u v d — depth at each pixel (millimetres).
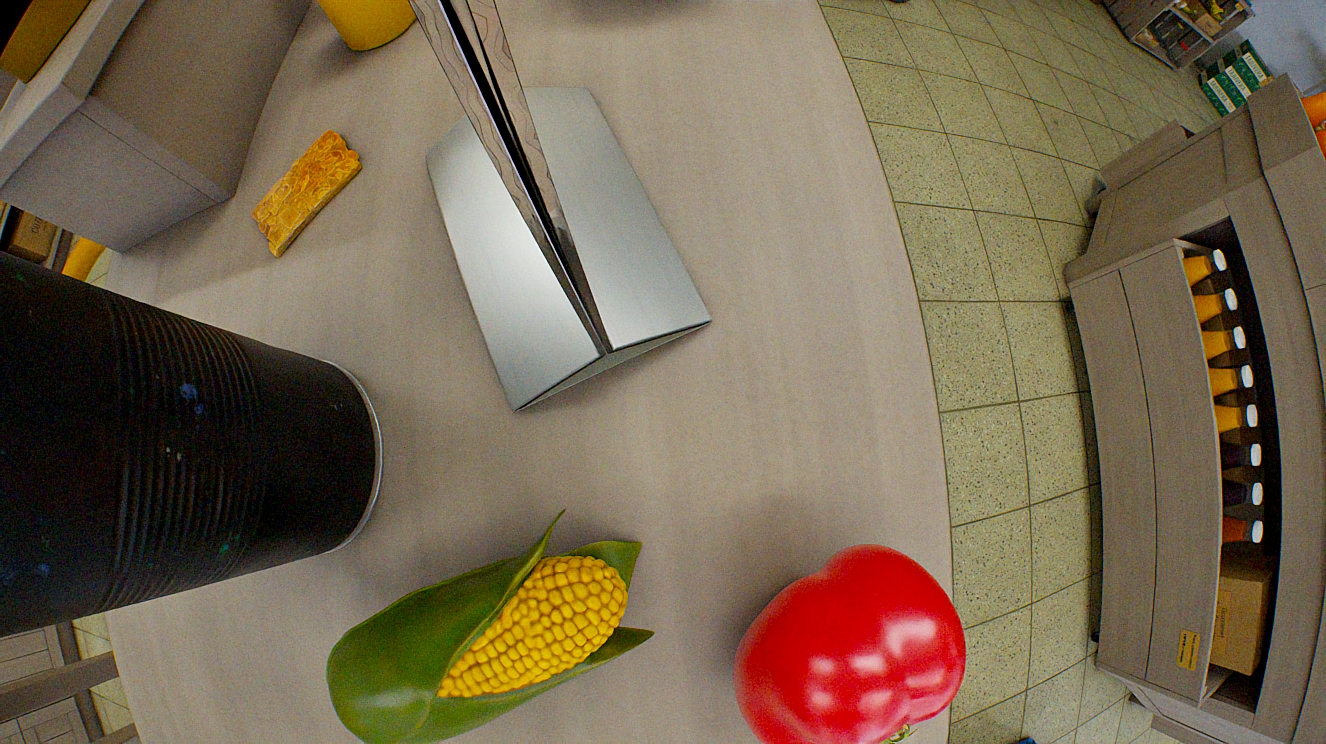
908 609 113
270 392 112
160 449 65
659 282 183
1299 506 406
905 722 105
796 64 218
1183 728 752
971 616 959
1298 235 357
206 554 82
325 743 155
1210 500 602
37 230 599
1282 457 457
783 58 218
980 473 1000
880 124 1094
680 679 177
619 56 209
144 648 142
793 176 208
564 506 182
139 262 169
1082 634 982
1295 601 379
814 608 122
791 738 118
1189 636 607
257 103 182
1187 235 654
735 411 192
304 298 180
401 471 177
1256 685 463
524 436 183
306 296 180
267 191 184
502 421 183
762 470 190
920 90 1132
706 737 175
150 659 142
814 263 203
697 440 189
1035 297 1078
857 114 217
